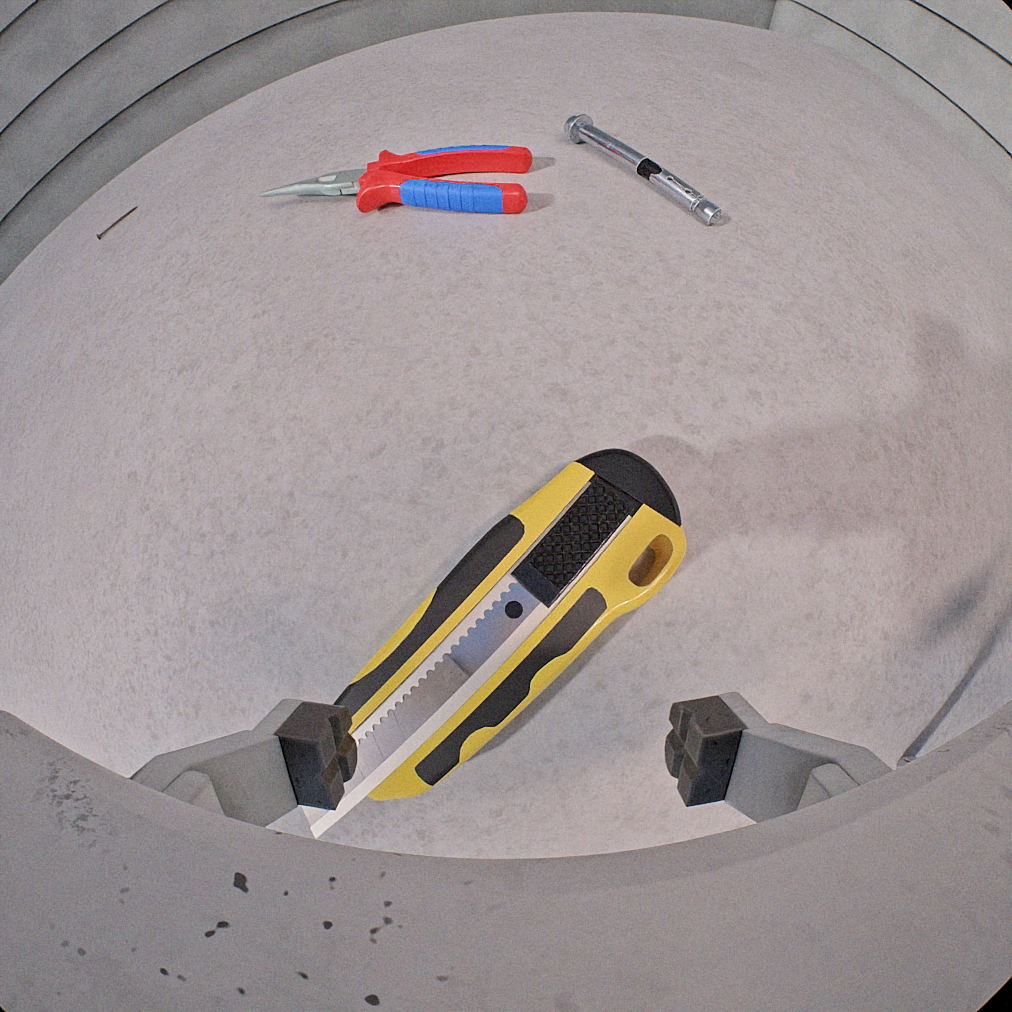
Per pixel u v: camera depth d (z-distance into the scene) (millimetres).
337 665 179
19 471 236
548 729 165
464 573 160
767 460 186
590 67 308
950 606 152
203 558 197
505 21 377
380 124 293
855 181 245
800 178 244
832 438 186
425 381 211
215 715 175
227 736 64
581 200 241
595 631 151
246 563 195
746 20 538
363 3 438
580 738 163
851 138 269
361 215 253
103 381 244
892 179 249
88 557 205
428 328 220
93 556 205
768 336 204
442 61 333
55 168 408
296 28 440
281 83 372
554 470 194
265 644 183
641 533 158
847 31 376
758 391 196
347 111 310
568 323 214
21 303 322
